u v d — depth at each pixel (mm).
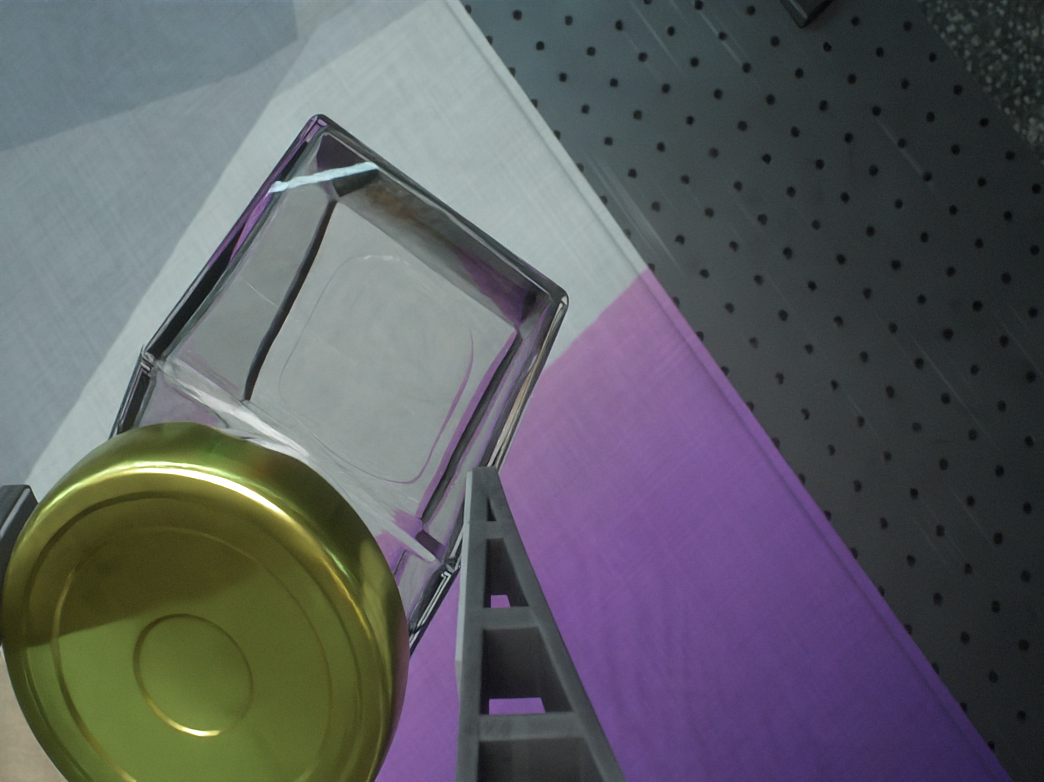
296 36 605
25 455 572
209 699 140
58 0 615
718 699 537
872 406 559
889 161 580
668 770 532
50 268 588
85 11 613
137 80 604
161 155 596
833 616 541
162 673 140
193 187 593
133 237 589
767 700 536
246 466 129
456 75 597
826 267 572
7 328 584
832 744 531
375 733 137
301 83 600
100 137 600
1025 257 569
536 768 115
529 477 559
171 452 128
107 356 579
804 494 552
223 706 140
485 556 135
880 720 532
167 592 134
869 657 537
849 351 564
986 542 545
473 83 596
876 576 545
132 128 600
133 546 132
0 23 614
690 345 567
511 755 113
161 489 128
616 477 557
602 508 555
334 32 604
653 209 594
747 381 564
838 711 534
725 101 590
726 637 542
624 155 587
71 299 585
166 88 603
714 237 577
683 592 546
